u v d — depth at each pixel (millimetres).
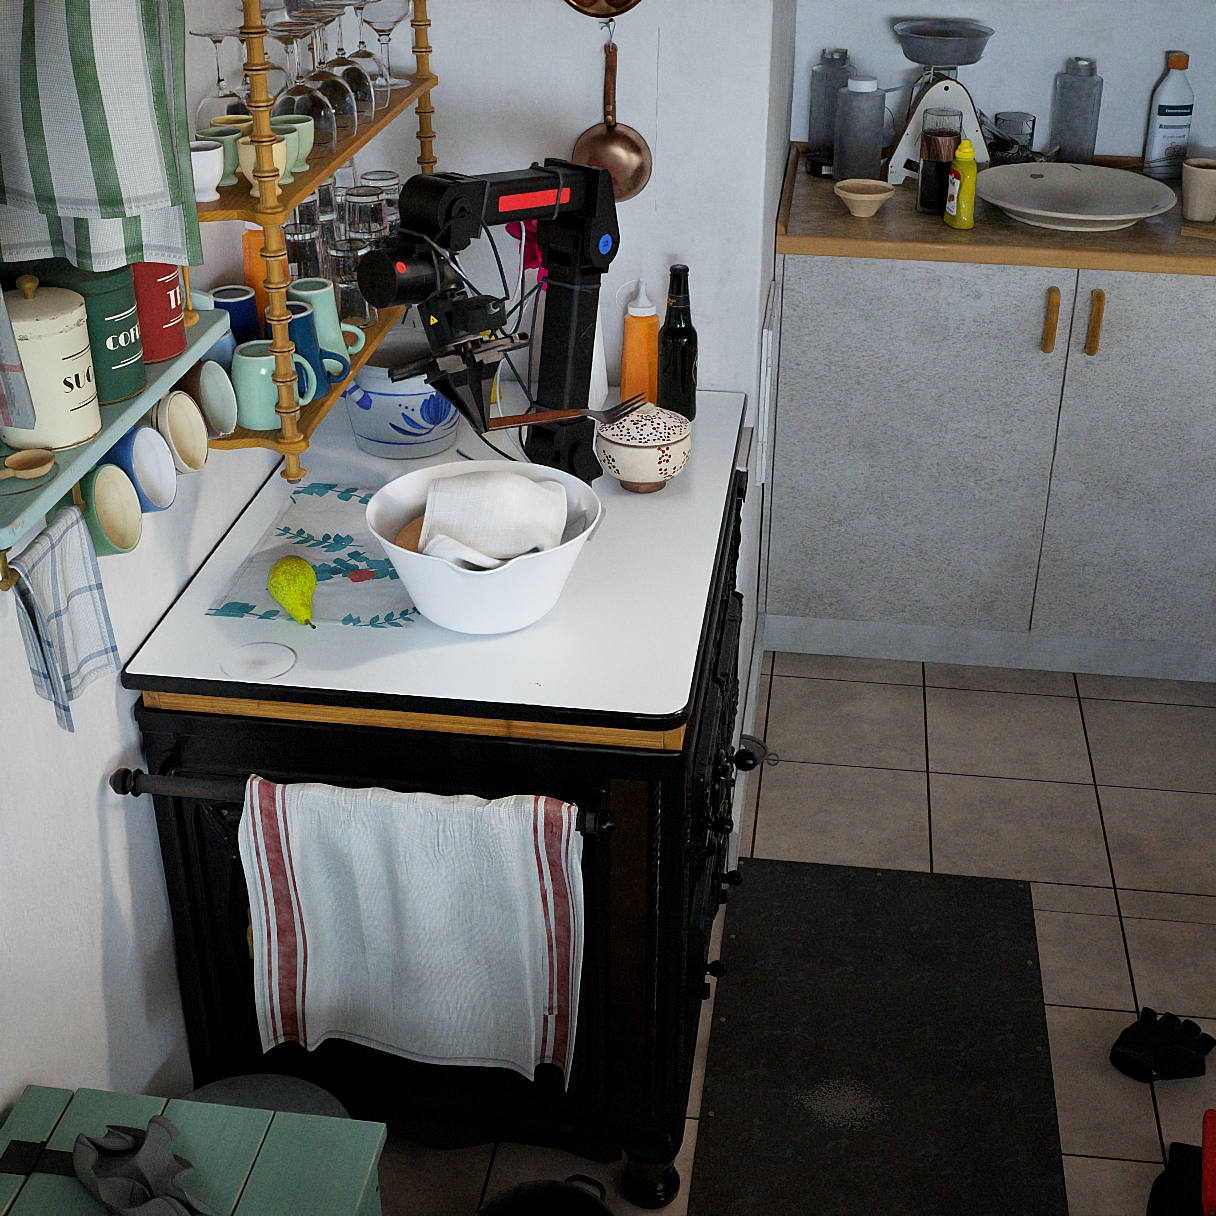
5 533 1302
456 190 1795
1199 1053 2409
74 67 960
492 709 1819
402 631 1950
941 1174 2241
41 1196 1544
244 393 1879
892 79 3360
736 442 2437
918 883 2789
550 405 2084
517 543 1856
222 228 2093
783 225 2922
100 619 1470
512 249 2552
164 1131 1576
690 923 2032
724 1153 2274
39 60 973
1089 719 3236
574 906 1816
